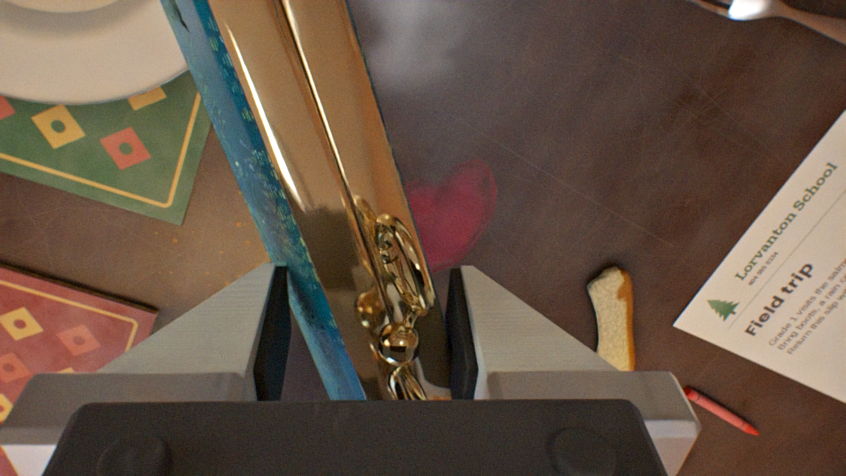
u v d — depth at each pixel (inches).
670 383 3.43
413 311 3.86
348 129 3.69
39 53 11.24
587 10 13.02
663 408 3.28
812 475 21.49
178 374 3.24
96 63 11.43
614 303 16.10
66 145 12.67
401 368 3.98
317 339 4.83
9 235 13.60
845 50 14.23
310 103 3.54
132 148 12.89
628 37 13.41
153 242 14.14
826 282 17.43
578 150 14.51
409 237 3.49
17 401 3.07
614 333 16.64
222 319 3.93
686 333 17.64
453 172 14.34
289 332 4.87
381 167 3.86
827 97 14.73
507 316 4.16
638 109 14.23
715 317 17.44
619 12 13.13
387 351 3.82
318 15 3.43
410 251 3.48
